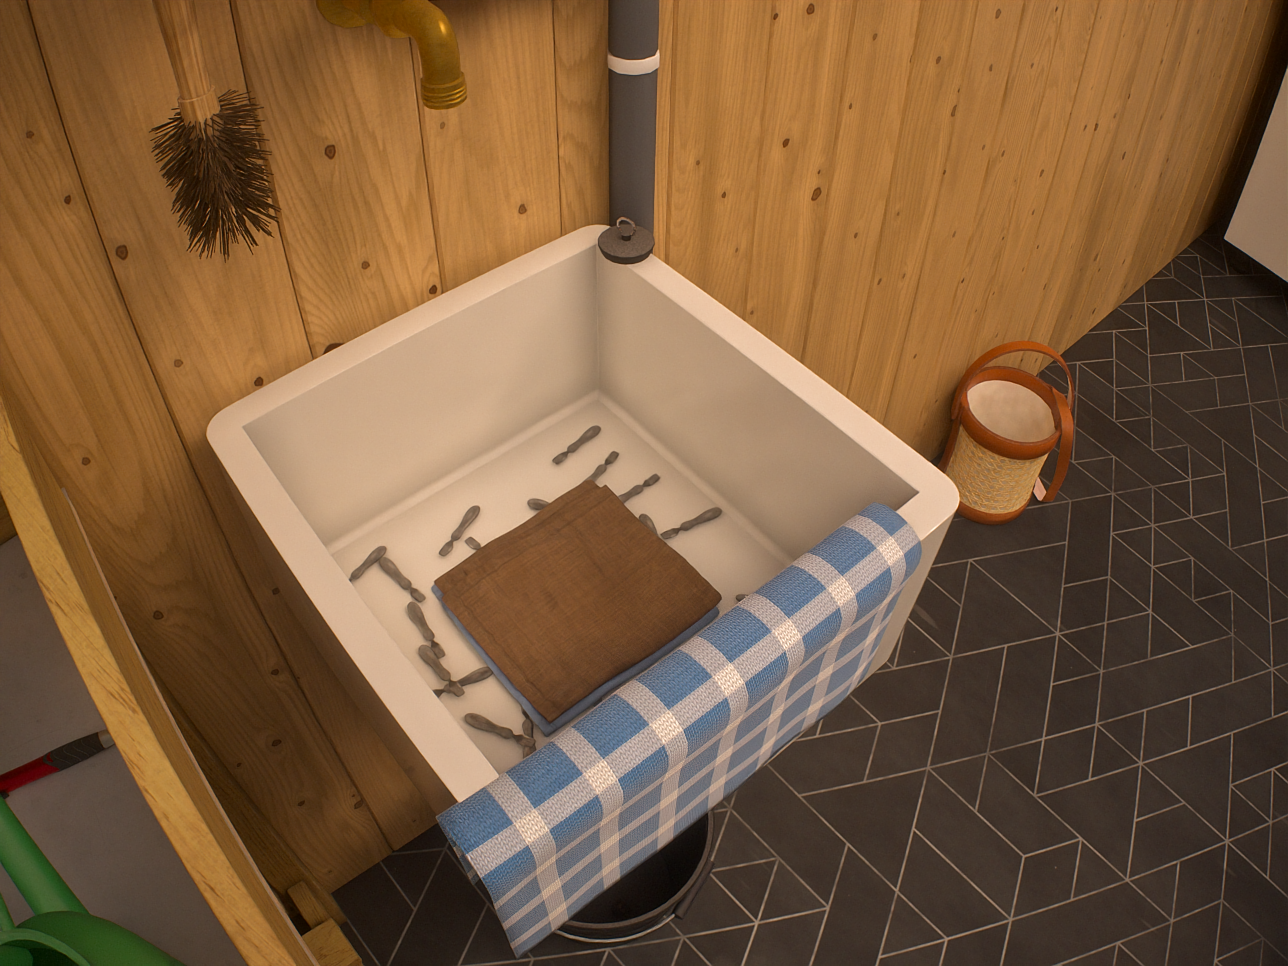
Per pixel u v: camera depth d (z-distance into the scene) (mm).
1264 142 2056
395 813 1292
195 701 884
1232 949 1219
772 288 1140
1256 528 1779
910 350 1509
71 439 632
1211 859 1326
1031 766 1460
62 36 464
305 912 1099
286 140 619
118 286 608
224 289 657
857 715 1530
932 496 655
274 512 638
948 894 1325
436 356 787
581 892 608
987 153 1300
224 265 645
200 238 572
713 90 871
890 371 1501
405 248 750
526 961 1264
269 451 723
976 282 1531
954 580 1703
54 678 499
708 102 876
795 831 1401
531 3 682
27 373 577
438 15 521
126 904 416
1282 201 2093
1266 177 2100
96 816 446
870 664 746
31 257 533
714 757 611
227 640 869
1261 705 1509
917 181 1214
